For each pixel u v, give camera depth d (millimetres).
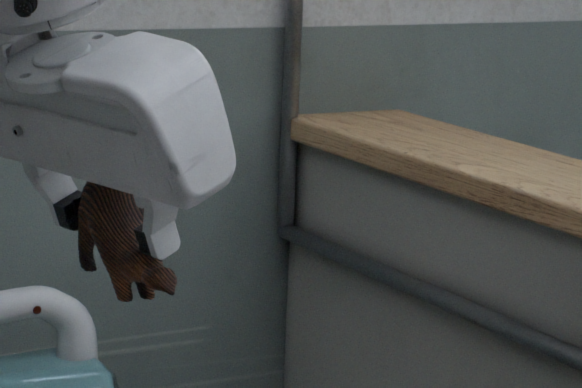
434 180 1515
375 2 1785
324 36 1760
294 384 1799
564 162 1543
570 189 1418
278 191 1770
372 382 1660
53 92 844
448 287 1533
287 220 1758
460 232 1511
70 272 1665
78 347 1483
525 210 1401
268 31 1724
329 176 1705
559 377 1402
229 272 1760
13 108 894
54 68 854
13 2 808
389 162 1578
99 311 1691
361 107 1802
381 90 1811
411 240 1581
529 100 1918
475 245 1492
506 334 1429
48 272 1653
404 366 1607
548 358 1413
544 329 1415
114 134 835
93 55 835
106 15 1629
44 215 1638
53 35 896
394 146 1589
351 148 1636
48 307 1463
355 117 1753
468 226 1499
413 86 1831
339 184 1689
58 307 1468
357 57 1786
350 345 1692
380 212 1625
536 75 1916
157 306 1724
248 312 1782
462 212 1506
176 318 1738
